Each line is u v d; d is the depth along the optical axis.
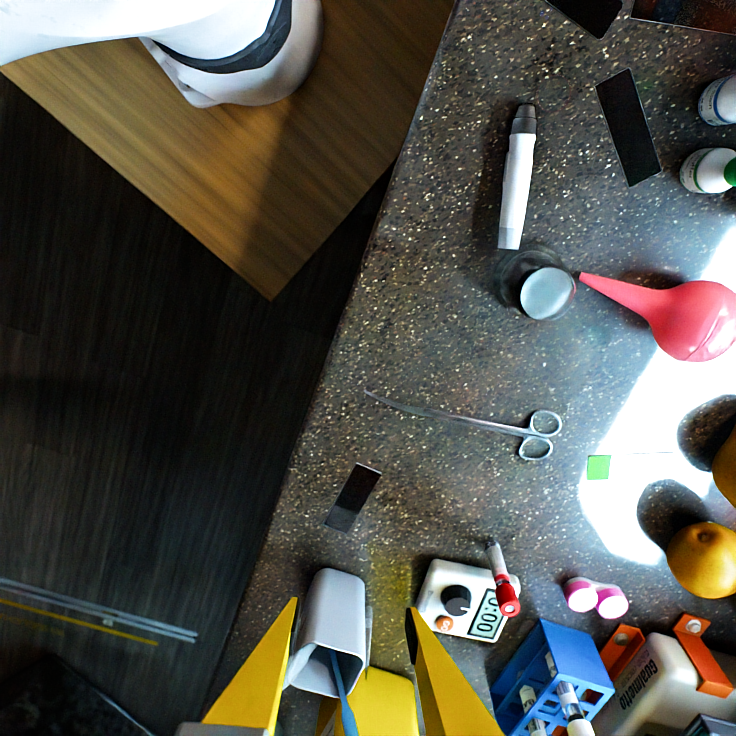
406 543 0.487
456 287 0.400
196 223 0.554
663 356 0.418
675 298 0.364
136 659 1.791
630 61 0.344
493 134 0.361
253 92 0.481
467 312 0.407
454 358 0.421
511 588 0.423
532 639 0.524
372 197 1.235
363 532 0.483
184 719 1.899
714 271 0.393
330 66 0.500
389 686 0.528
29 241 1.279
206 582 1.662
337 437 0.448
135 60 0.500
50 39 0.223
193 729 0.157
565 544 0.486
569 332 0.412
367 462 0.456
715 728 0.425
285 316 1.342
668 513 0.472
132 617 1.721
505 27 0.338
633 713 0.495
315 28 0.473
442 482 0.463
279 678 0.194
